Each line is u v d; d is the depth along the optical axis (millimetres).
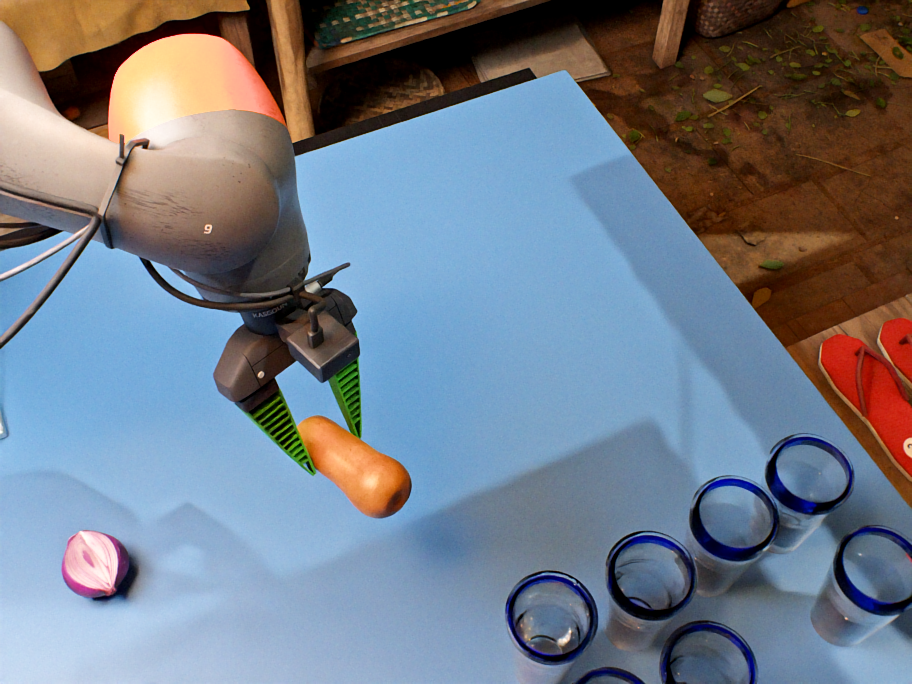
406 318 1410
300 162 1573
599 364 1370
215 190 715
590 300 1429
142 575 1200
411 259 1468
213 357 1371
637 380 1356
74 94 2428
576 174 1563
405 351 1379
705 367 1368
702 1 2786
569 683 1134
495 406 1332
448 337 1392
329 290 938
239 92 749
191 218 718
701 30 2862
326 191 1540
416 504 1253
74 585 1140
